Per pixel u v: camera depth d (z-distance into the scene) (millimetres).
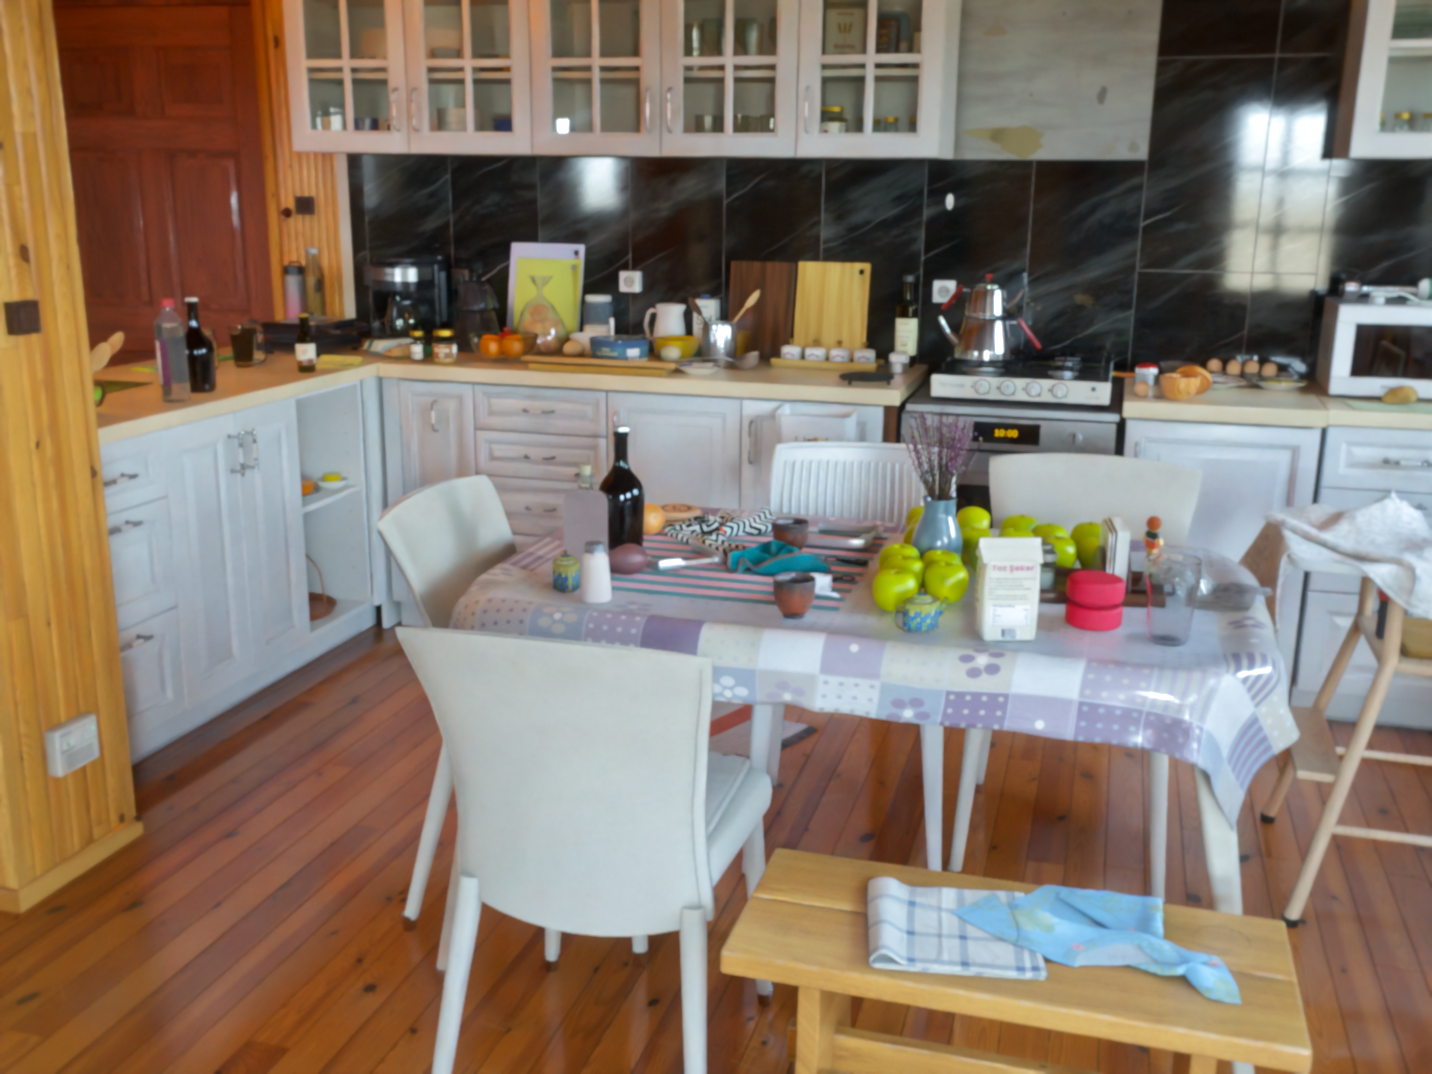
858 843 3260
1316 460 3820
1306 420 3780
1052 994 1864
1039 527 2820
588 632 2402
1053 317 4489
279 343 4644
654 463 4350
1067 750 3807
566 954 2784
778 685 2317
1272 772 3687
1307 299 4274
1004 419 4019
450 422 4510
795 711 4059
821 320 4646
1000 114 4391
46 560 2929
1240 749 2233
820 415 4159
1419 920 2964
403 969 2728
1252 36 4150
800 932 2006
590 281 4887
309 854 3182
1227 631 2389
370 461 4555
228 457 3825
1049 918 2024
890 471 3334
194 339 3814
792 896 2105
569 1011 2599
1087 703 2184
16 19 2746
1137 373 4204
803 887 2132
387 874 3094
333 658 4460
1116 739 2189
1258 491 3879
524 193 4878
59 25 5284
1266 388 4142
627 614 2413
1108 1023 1820
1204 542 3951
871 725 3962
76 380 2969
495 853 2198
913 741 3853
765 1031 2542
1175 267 4354
